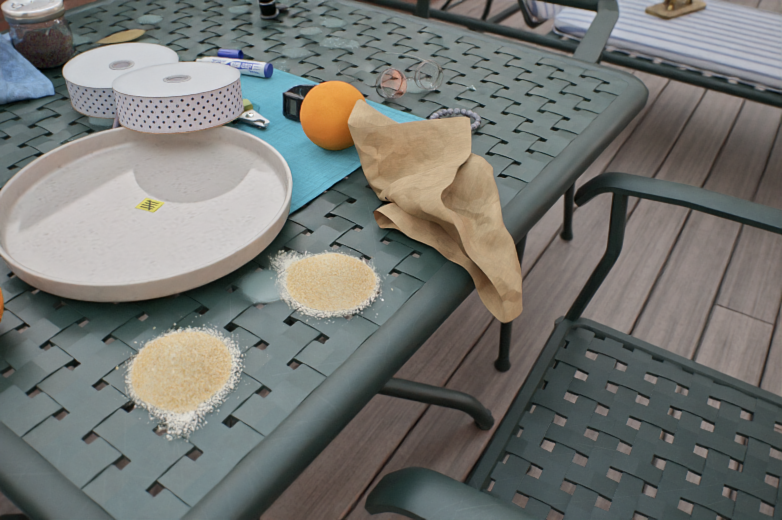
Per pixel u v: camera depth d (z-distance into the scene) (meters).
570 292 1.698
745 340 1.576
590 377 0.920
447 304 0.587
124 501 0.430
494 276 0.593
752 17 2.204
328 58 0.985
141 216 0.652
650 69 2.020
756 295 1.701
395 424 1.376
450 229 0.608
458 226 0.591
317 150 0.771
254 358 0.529
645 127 2.389
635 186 0.867
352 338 0.547
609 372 0.926
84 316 0.562
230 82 0.747
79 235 0.627
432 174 0.642
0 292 0.524
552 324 1.608
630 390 0.904
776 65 1.903
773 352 1.547
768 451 0.829
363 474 1.284
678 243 1.864
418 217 0.634
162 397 0.487
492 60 0.990
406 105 0.870
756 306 1.668
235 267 0.589
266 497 0.443
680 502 1.246
